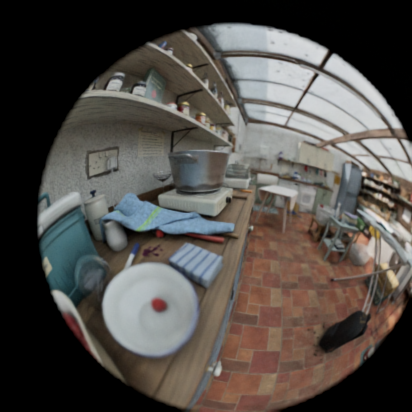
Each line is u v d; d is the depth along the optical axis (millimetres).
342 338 269
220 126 1322
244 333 682
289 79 703
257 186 3394
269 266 1409
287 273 1296
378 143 673
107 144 236
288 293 1037
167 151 628
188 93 461
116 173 337
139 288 138
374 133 483
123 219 204
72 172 113
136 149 402
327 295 917
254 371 355
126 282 124
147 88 183
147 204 298
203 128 600
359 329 197
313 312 776
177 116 371
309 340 517
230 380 283
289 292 1047
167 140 592
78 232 86
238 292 1068
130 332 68
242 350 540
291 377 224
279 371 316
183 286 147
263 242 1874
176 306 143
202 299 169
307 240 1973
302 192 3108
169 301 149
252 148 3472
